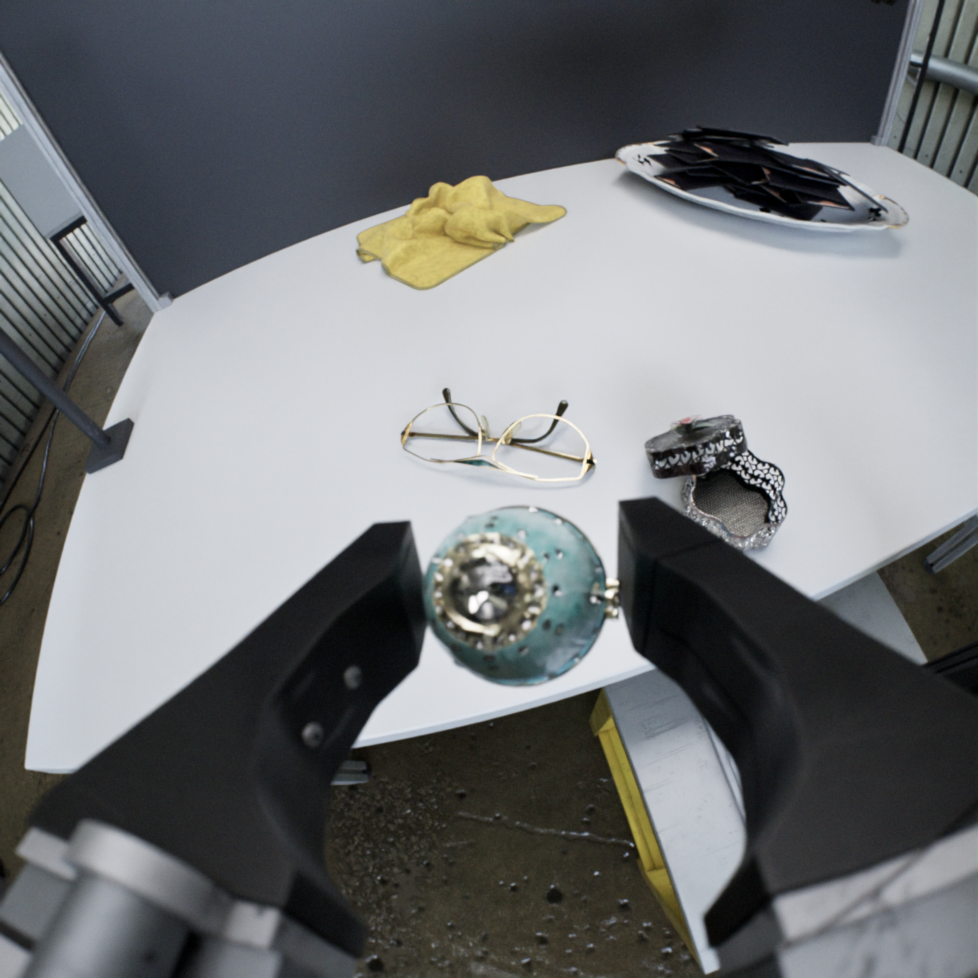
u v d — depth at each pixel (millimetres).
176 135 459
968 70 949
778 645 54
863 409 298
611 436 329
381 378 411
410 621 91
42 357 2184
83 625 322
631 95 550
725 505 281
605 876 660
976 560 782
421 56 467
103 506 401
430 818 775
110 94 381
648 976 536
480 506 317
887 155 582
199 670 283
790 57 495
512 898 666
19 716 1019
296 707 63
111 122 409
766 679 53
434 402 381
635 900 624
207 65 401
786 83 533
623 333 388
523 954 600
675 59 504
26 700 1048
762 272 410
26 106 332
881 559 236
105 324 2524
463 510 317
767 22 450
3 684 1094
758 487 278
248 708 56
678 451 256
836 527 255
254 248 632
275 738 56
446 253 518
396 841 757
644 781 383
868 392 306
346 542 321
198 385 477
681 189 472
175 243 581
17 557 1430
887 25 427
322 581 83
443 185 556
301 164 550
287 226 620
